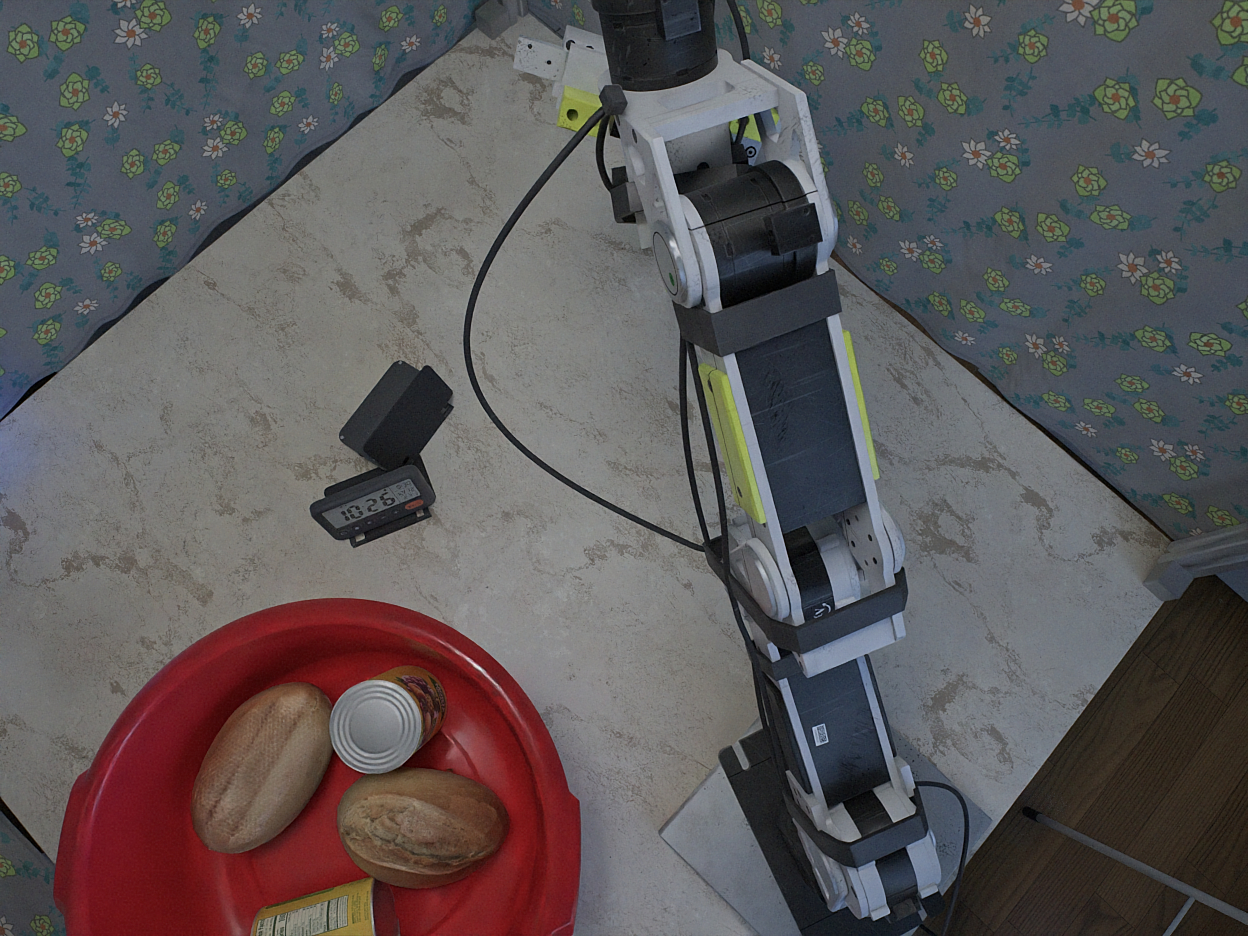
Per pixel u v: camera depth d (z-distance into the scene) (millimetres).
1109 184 575
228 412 830
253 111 807
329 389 839
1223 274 562
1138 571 811
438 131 920
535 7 959
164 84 711
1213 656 1548
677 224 365
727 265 371
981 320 789
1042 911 1426
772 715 568
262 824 665
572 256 884
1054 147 592
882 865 547
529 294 872
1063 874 1443
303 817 731
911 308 867
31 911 661
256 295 864
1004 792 755
